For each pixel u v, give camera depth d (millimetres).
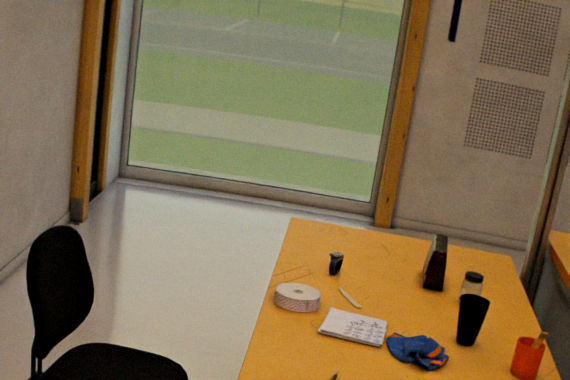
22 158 4525
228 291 4812
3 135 4194
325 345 2482
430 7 5610
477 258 3388
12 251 4661
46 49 4516
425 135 6005
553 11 5473
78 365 2778
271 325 2561
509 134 5899
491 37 5628
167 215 5909
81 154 5373
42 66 4516
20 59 4186
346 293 2851
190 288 4787
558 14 5474
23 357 3851
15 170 4461
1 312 4241
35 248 2491
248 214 6142
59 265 2648
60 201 5330
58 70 4783
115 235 5429
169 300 4606
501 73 5724
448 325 2728
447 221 6249
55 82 4779
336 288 2892
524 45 5622
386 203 6171
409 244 3429
